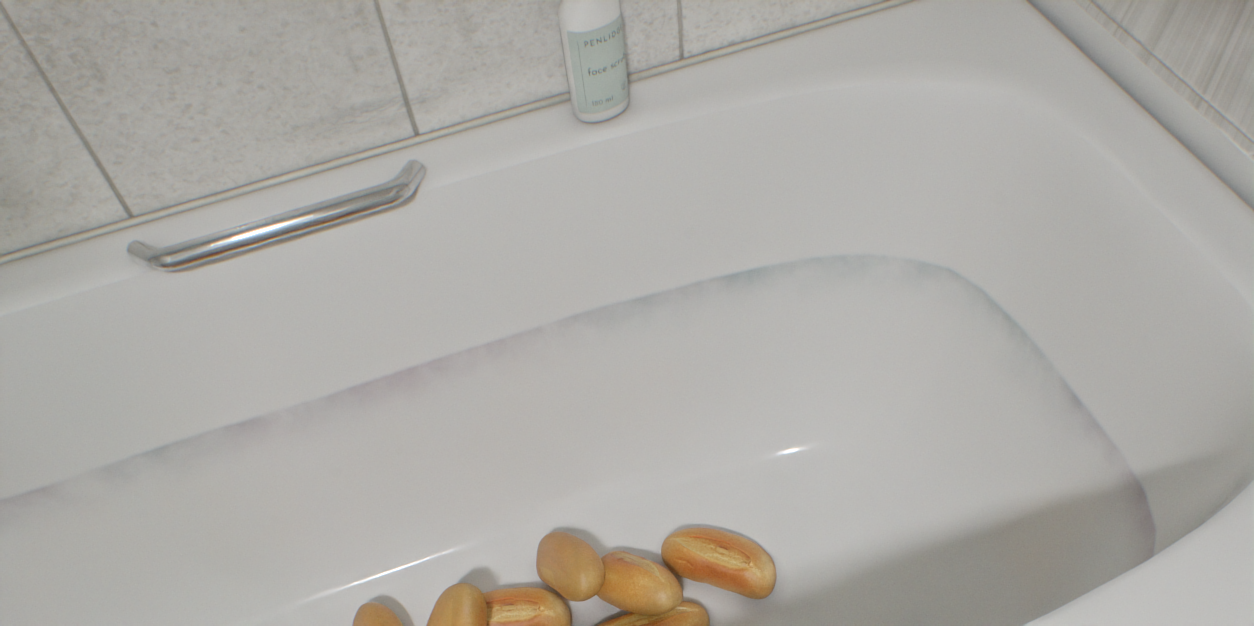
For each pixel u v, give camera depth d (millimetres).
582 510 1170
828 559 1123
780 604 1101
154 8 714
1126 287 812
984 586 1042
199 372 890
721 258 990
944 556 1082
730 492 1177
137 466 944
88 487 942
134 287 810
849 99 880
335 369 941
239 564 1077
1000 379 992
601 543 1157
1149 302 794
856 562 1116
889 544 1118
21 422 865
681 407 1128
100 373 856
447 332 953
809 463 1179
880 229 986
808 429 1170
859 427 1153
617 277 971
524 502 1150
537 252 919
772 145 903
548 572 1084
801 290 1042
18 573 986
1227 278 728
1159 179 779
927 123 894
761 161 913
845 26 910
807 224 978
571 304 979
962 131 890
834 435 1167
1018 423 982
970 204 935
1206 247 742
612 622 1056
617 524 1166
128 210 825
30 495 926
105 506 966
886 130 904
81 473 928
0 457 884
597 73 820
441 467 1079
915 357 1077
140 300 819
